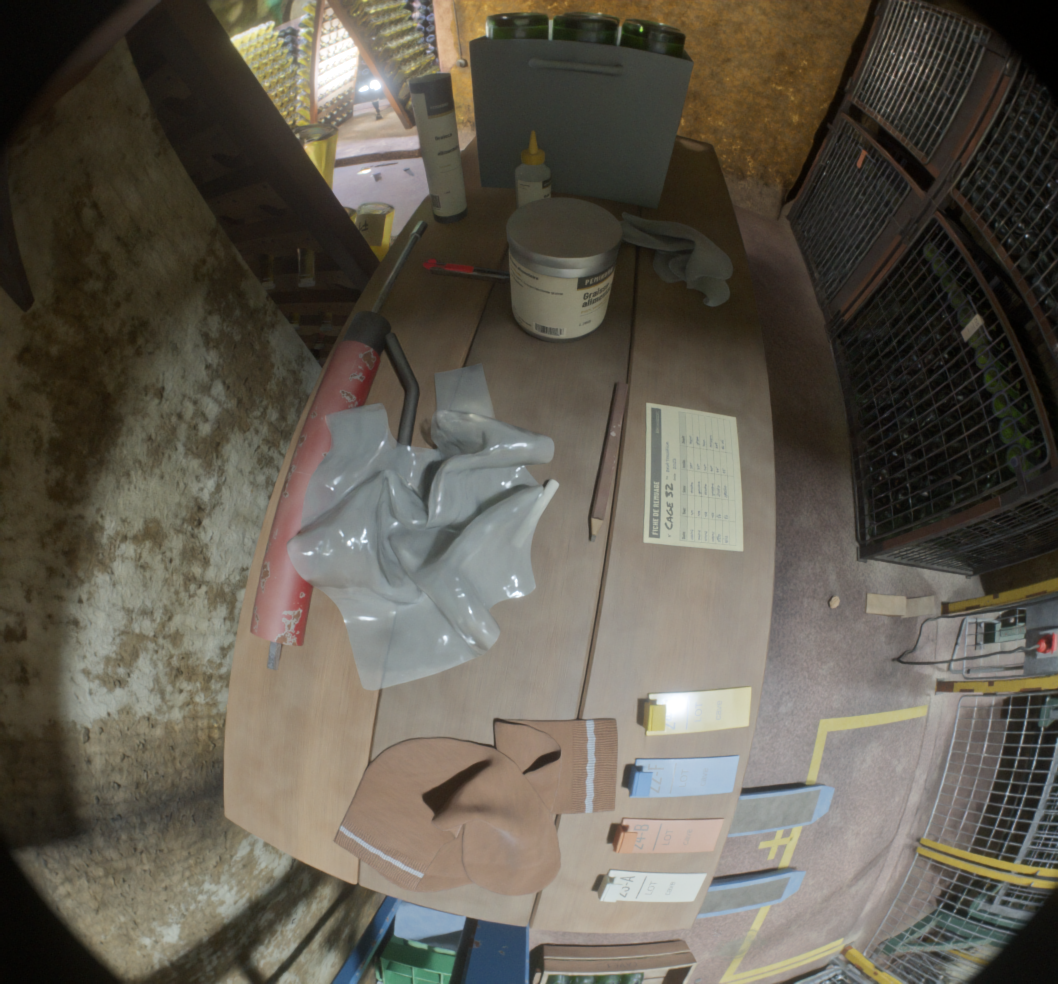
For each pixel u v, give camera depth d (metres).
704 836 0.268
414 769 0.289
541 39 0.283
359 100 2.510
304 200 0.393
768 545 0.364
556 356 0.425
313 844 0.252
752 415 0.410
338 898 0.506
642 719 0.312
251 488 0.355
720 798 0.284
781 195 1.902
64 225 0.064
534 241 0.318
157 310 0.182
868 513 1.275
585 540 0.363
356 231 0.535
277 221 0.451
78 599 0.138
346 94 2.016
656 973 0.696
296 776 0.278
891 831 0.852
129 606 0.193
